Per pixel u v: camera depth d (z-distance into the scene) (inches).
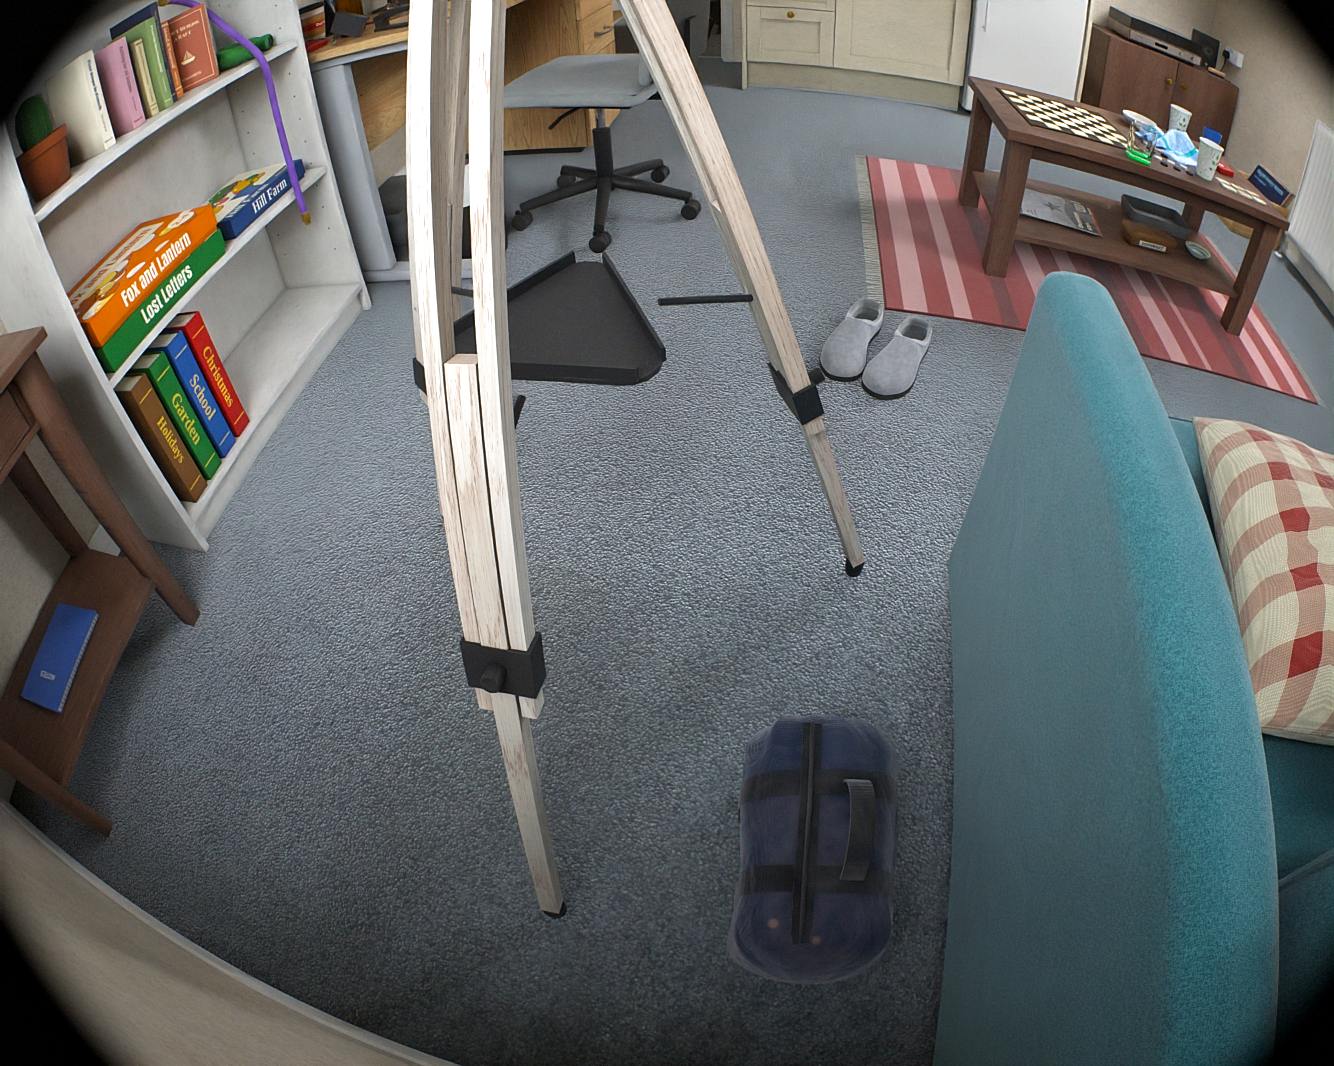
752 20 102.87
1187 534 17.50
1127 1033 11.35
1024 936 19.84
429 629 44.16
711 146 21.24
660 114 104.39
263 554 48.36
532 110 88.45
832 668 41.83
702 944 31.77
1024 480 28.96
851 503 49.92
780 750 31.79
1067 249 65.59
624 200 81.82
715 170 21.96
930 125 103.33
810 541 47.91
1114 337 23.68
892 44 101.70
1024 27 91.19
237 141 53.01
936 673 41.22
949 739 38.42
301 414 58.62
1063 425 24.54
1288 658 17.84
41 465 38.43
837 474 37.39
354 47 49.42
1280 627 18.49
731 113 104.03
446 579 46.66
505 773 38.02
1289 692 17.36
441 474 20.08
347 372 62.11
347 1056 20.29
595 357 24.18
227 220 45.73
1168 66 90.63
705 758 38.52
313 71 52.65
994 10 90.41
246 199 48.22
